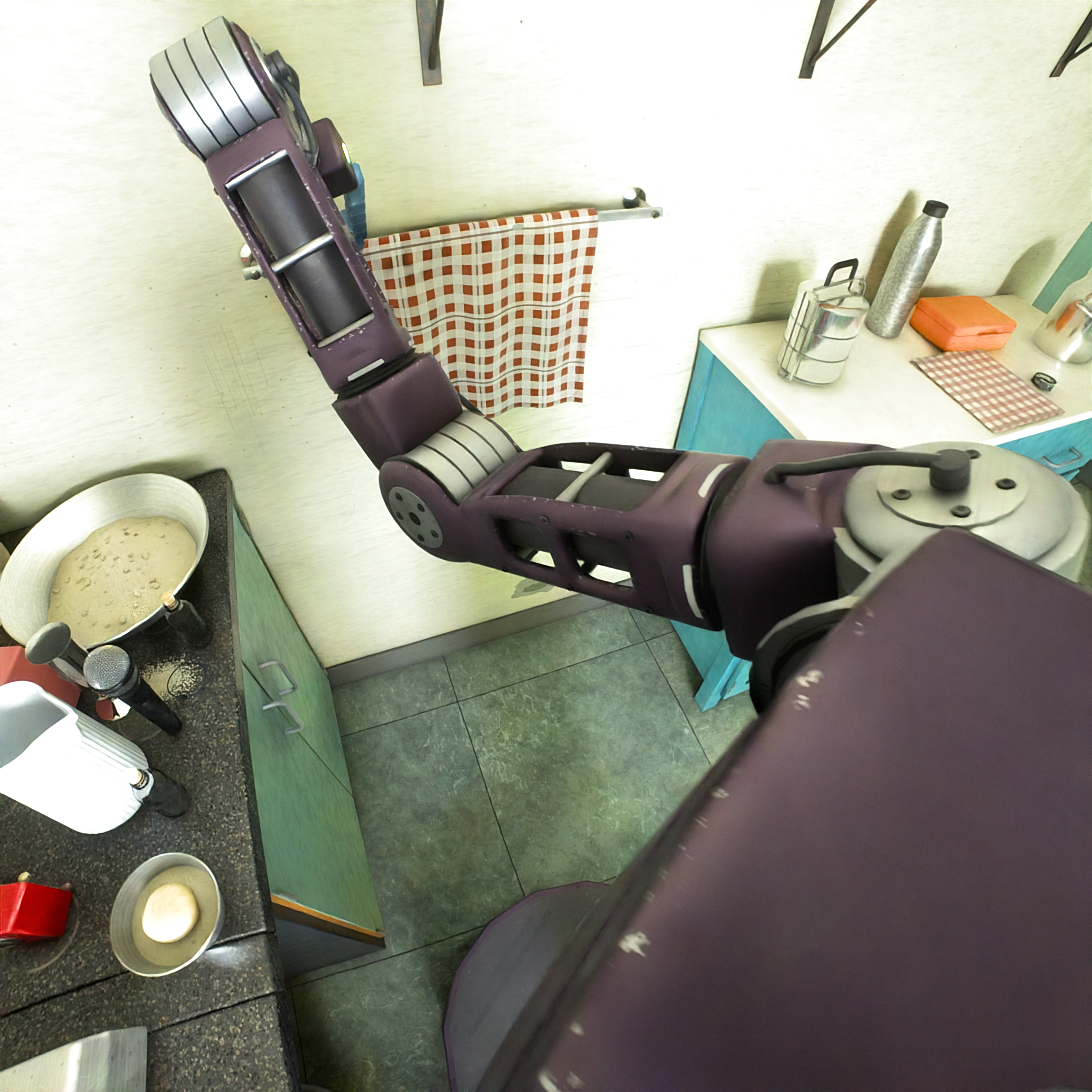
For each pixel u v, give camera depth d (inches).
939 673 4.33
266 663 35.02
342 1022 43.46
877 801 3.72
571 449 15.35
